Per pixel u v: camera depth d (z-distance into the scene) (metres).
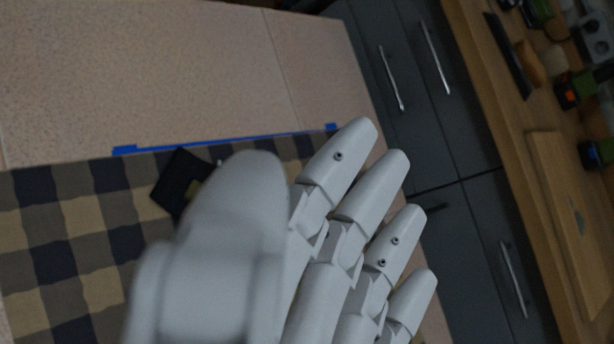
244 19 0.759
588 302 0.883
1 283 0.419
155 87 0.605
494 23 0.984
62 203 0.481
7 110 0.468
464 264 1.048
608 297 0.988
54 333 0.438
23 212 0.451
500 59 0.981
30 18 0.512
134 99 0.578
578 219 0.980
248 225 0.055
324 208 0.128
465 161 1.010
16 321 0.418
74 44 0.542
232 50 0.719
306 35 0.860
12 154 0.460
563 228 0.896
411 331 0.153
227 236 0.053
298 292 0.127
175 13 0.663
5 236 0.433
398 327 0.151
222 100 0.676
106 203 0.515
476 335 1.051
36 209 0.461
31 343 0.421
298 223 0.122
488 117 0.920
